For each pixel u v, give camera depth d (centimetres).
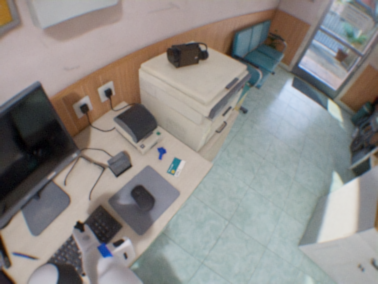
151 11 70.8
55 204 57.7
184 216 135.5
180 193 69.3
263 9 190.6
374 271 71.0
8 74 38.1
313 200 155.5
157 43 87.5
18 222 51.1
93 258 30.8
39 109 38.4
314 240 113.4
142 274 107.1
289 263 119.7
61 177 65.2
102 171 65.9
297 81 286.6
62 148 52.9
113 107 90.7
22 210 53.2
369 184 93.5
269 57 224.7
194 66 80.4
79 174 67.3
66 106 64.8
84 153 73.0
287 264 119.2
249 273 114.4
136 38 75.2
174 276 109.2
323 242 101.9
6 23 28.6
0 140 31.8
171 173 73.4
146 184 69.1
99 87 74.5
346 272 94.2
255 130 198.1
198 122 77.7
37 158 45.3
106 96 78.1
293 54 277.0
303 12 218.0
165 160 76.7
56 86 56.4
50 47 45.7
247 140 187.8
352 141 208.9
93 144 76.2
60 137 49.8
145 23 73.2
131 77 88.4
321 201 148.9
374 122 177.7
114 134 80.8
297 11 223.2
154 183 69.8
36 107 37.3
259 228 135.7
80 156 67.7
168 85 74.4
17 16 29.8
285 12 236.1
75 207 59.7
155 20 76.7
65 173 66.4
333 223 106.6
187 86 70.7
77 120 74.2
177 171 74.3
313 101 259.2
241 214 141.4
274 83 266.1
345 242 85.6
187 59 75.4
